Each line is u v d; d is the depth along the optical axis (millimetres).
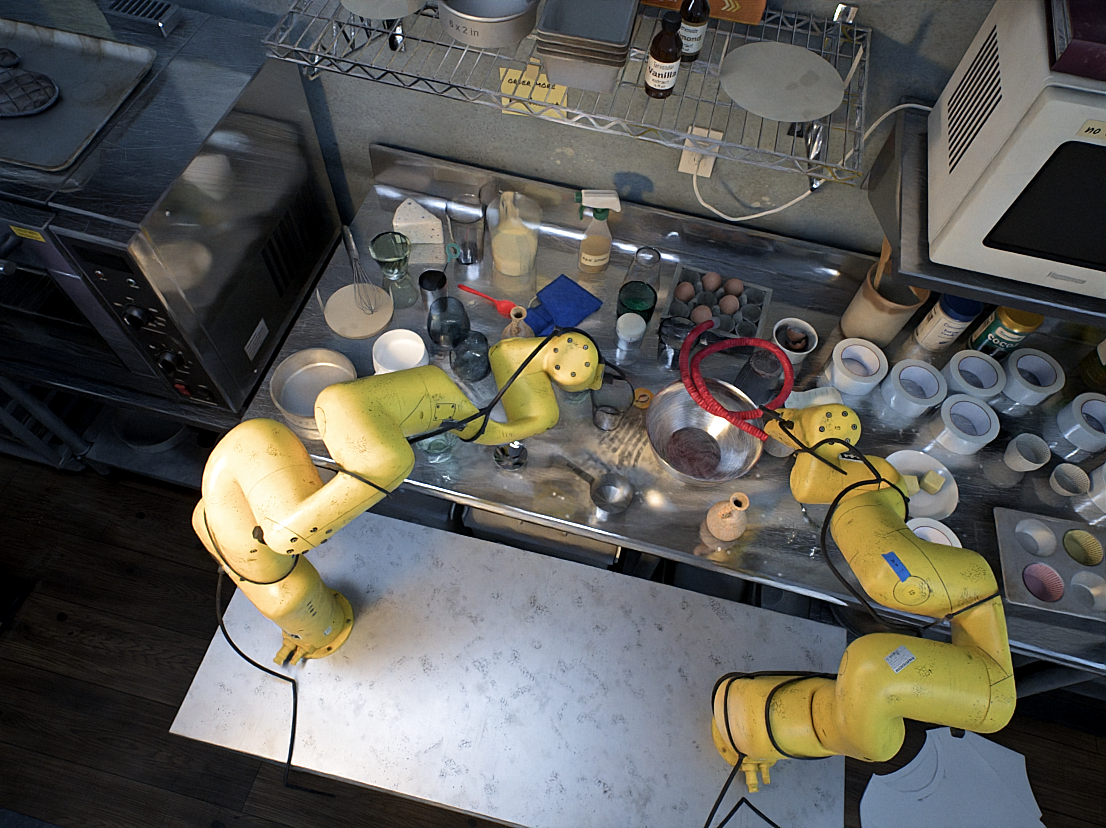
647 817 1208
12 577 2027
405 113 1633
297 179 1598
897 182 1212
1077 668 1292
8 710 1954
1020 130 899
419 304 1590
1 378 1773
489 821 1881
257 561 946
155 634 2069
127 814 1849
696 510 1378
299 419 1389
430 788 1212
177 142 1256
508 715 1275
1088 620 1313
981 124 1019
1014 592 1295
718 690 1059
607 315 1603
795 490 1087
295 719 1249
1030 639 1290
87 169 1212
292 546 831
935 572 810
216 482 874
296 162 1577
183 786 1885
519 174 1698
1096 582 1326
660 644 1351
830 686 906
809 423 1083
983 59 1075
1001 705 754
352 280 1613
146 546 2195
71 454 2208
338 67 1126
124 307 1300
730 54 1164
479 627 1348
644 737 1269
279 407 1382
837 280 1663
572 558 1560
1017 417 1525
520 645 1336
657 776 1240
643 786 1231
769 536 1360
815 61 1166
